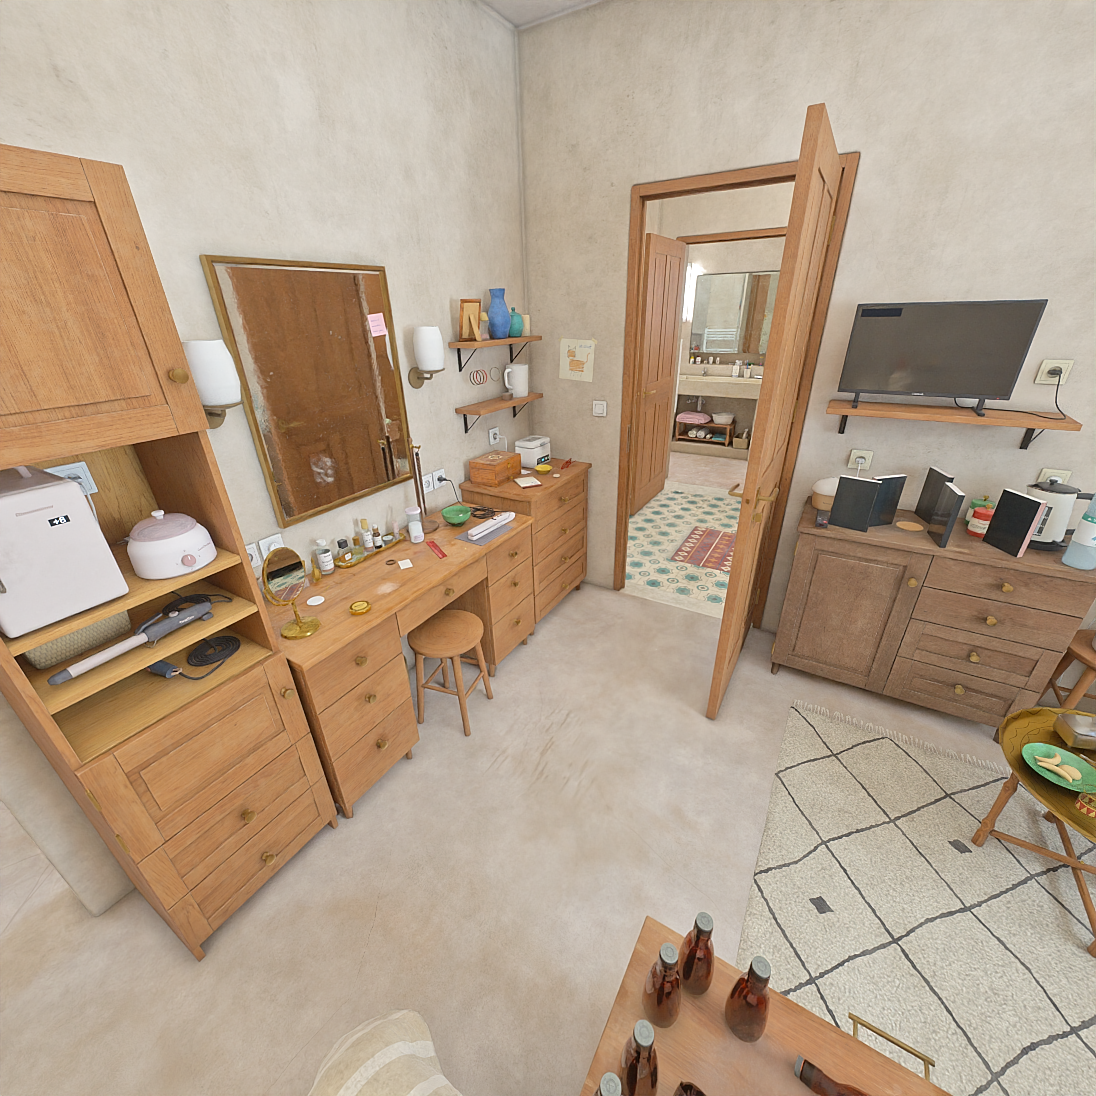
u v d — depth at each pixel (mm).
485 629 2305
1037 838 1654
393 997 1320
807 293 1743
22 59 1036
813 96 1806
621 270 2389
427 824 1763
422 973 1367
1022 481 1930
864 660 2130
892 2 1622
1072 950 1371
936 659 1977
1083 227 1602
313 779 1593
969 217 1724
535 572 2550
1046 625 1745
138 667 1115
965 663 1928
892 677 2095
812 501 2216
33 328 846
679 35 1932
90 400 929
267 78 1427
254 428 1577
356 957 1404
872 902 1491
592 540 3119
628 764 1972
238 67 1361
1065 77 1505
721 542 3766
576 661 2553
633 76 2060
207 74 1306
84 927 1491
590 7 2043
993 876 1550
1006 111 1589
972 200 1704
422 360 2015
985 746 2008
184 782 1237
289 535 1794
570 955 1396
